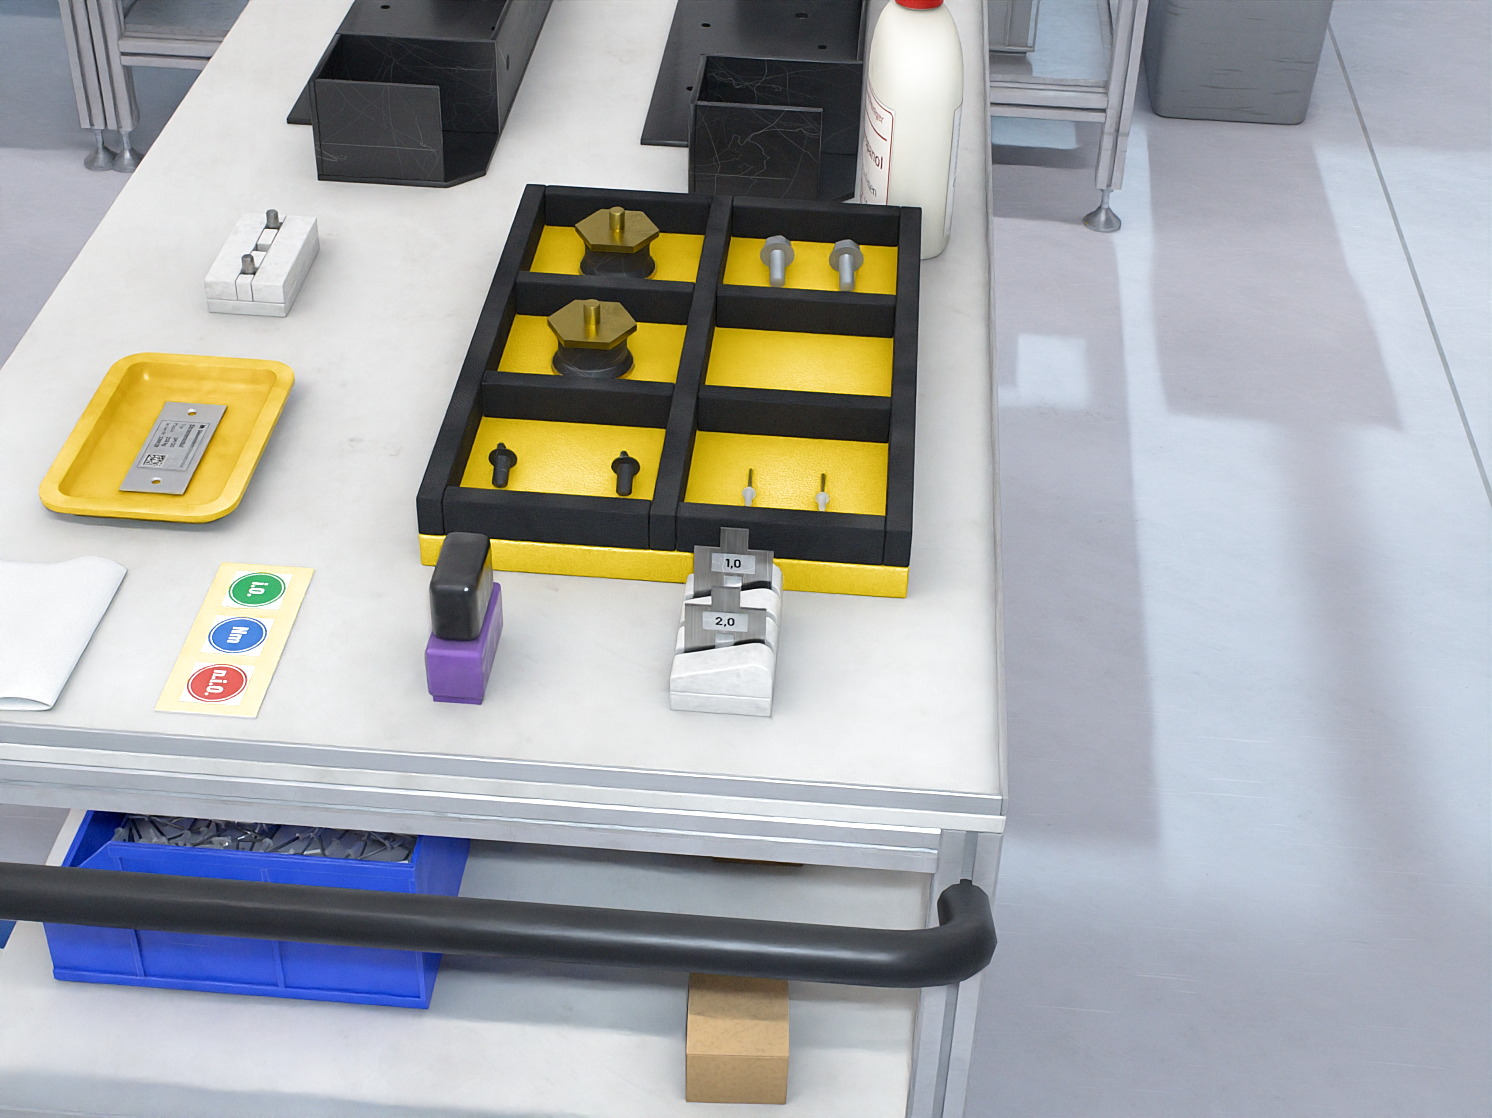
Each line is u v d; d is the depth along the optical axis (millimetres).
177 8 3385
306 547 1158
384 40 1517
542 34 1708
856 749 1040
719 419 1214
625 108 1604
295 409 1266
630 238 1338
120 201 1466
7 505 1182
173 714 1048
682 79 1636
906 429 1185
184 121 1567
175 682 1064
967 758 1037
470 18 1717
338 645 1093
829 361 1285
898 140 1375
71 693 1058
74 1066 1287
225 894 950
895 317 1284
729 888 1419
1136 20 3160
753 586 1091
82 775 1037
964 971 949
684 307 1306
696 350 1245
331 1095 1275
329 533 1169
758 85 1515
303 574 1137
